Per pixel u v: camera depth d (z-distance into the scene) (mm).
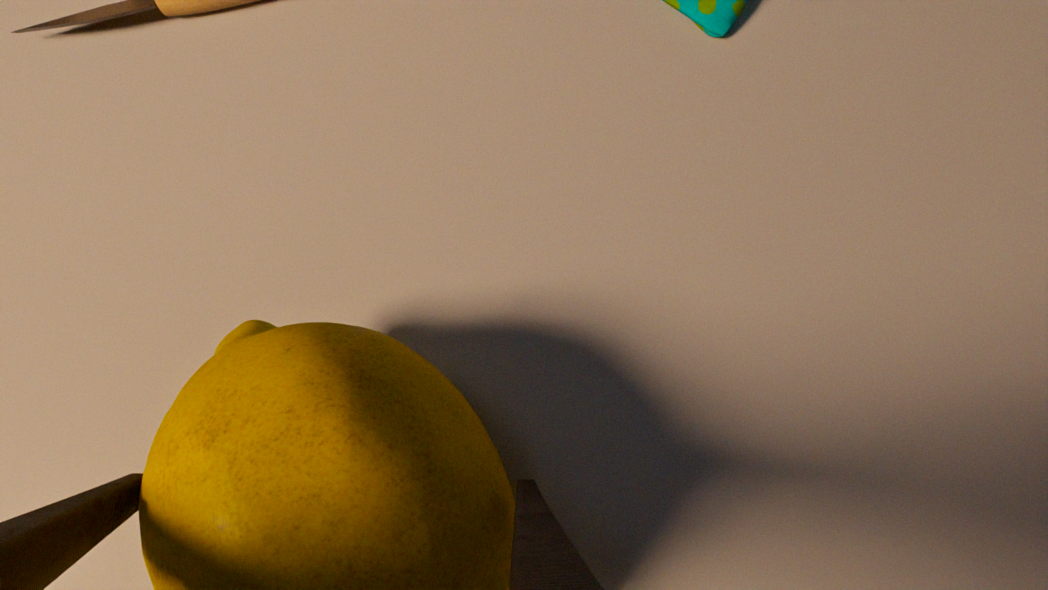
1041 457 160
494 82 213
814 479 161
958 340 172
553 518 102
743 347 175
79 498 110
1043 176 189
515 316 182
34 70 227
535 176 199
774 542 156
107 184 207
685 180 195
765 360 173
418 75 216
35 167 211
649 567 155
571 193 196
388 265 190
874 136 197
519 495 113
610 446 167
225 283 191
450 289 186
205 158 208
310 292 188
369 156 205
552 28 220
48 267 196
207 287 191
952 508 157
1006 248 181
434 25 224
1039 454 160
